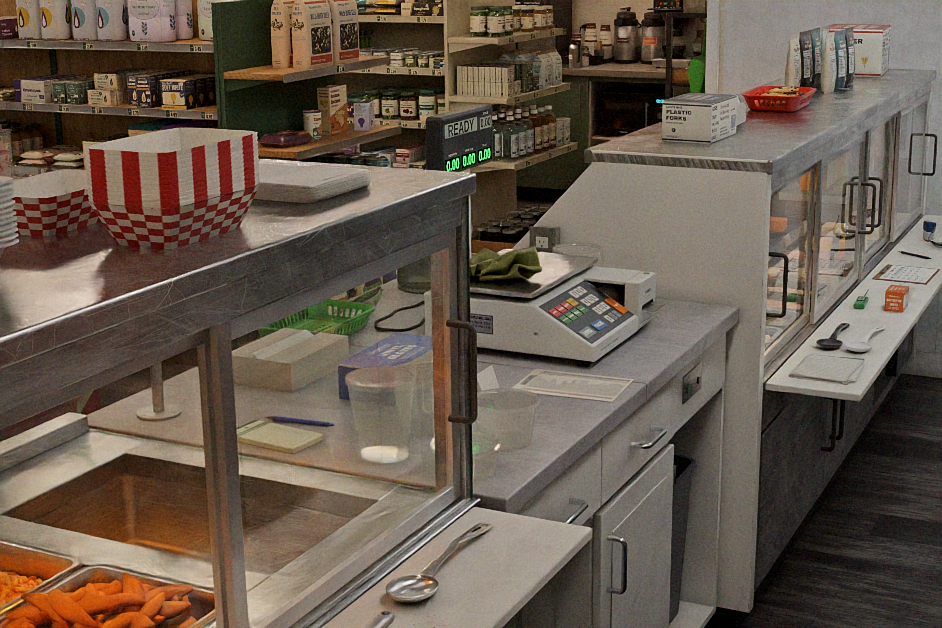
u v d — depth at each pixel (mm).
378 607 1899
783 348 3732
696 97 3639
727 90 5883
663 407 2971
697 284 3439
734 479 3518
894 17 5516
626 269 3513
